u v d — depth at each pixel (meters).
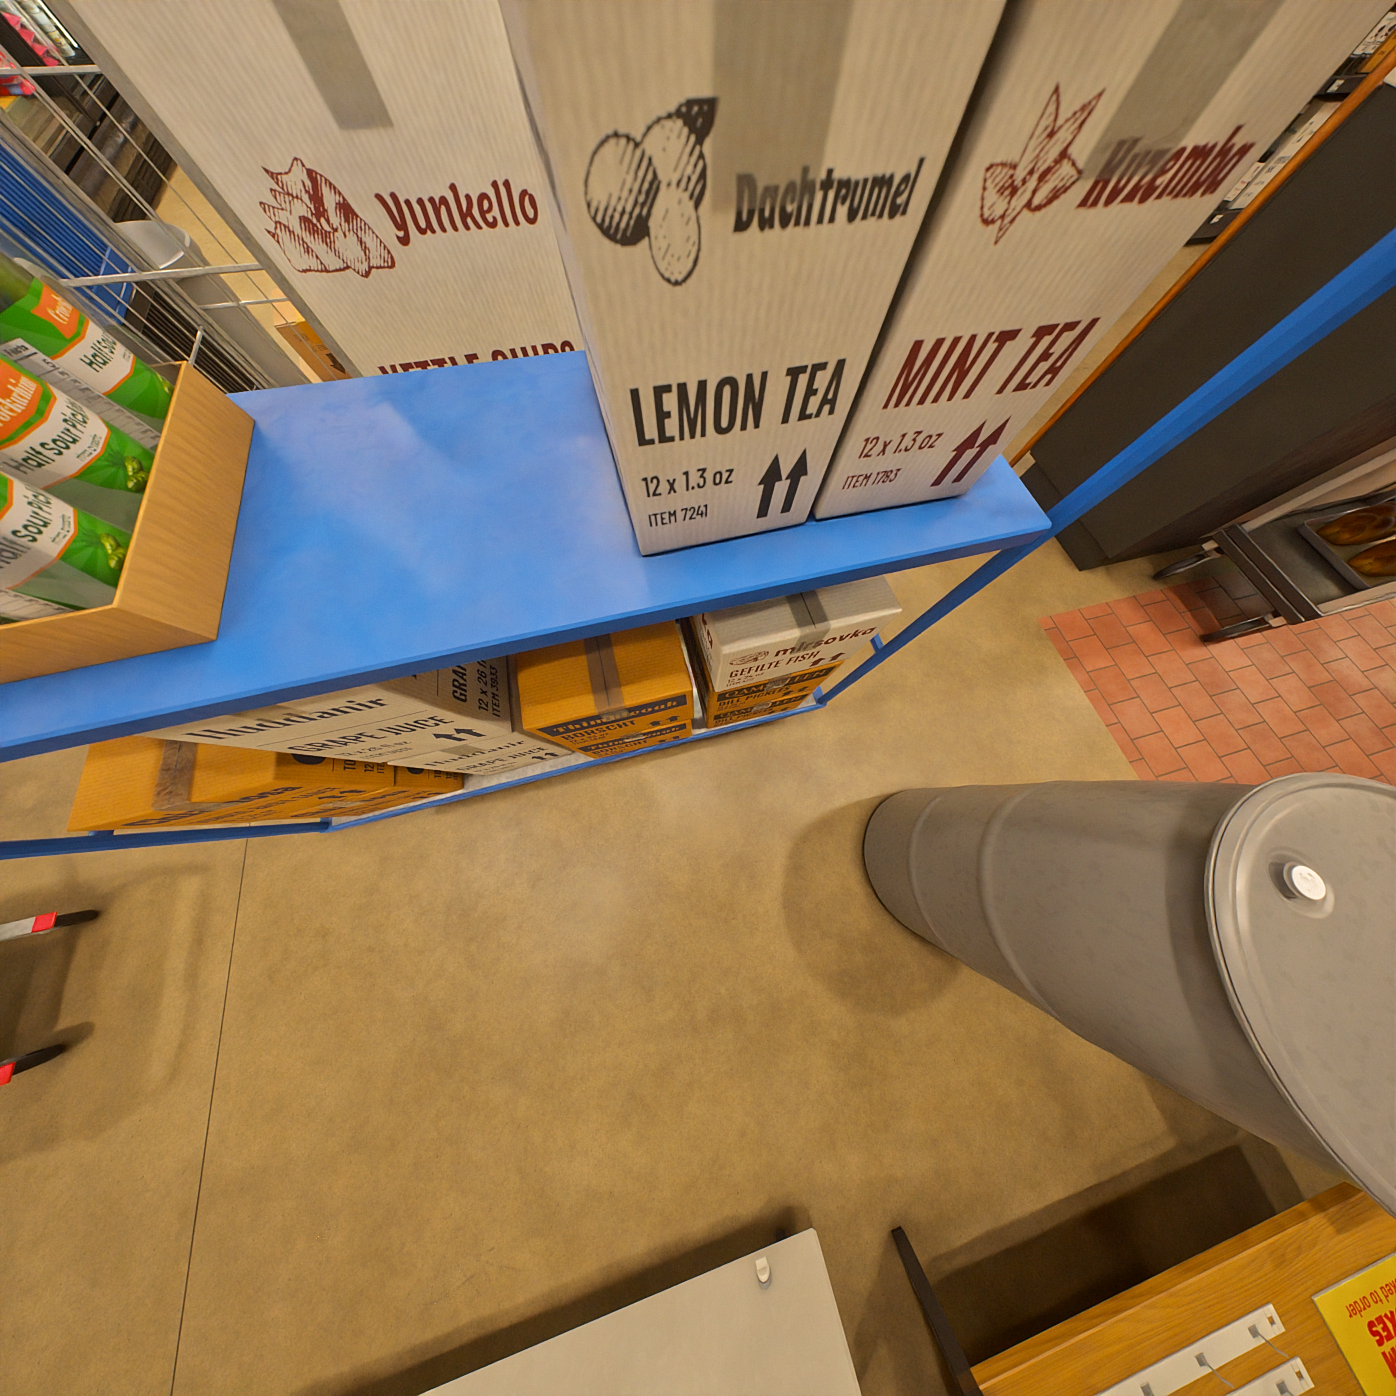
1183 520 1.101
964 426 0.239
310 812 0.636
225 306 0.902
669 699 0.518
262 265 0.494
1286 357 0.192
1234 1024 0.314
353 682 0.256
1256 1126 0.333
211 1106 0.795
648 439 0.192
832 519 0.300
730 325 0.154
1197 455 1.012
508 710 0.568
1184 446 1.031
